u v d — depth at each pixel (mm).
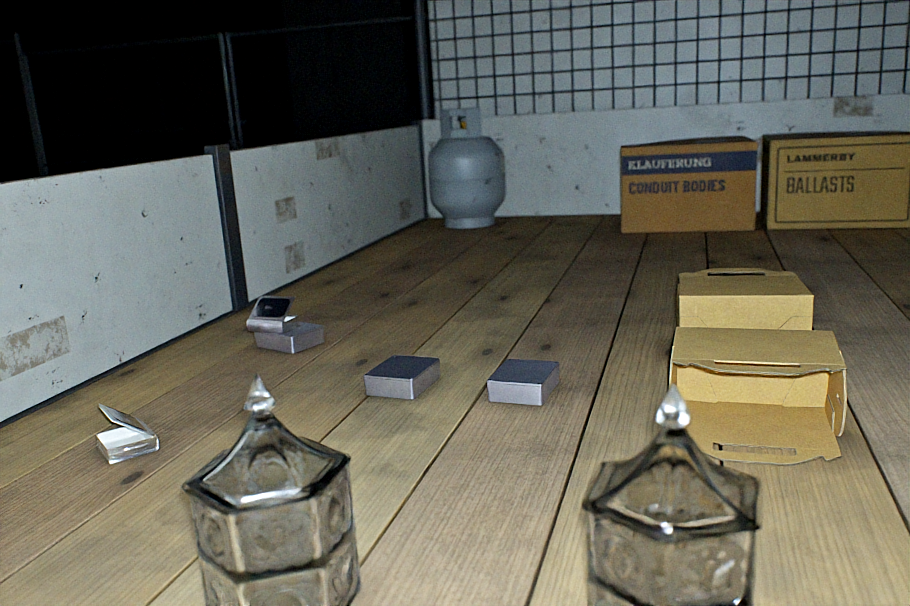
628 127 3205
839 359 1071
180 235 1848
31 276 1433
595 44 3313
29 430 1344
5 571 917
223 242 2018
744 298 1426
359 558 899
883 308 1736
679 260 2345
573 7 3161
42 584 886
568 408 1292
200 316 1927
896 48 2889
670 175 2766
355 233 2805
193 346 1778
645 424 1210
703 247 2512
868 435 1128
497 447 1163
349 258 2704
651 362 1484
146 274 1735
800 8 2942
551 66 3241
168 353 1736
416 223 3405
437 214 3522
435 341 1700
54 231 1484
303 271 2434
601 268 2305
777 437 1131
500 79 3457
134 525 1003
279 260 2292
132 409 1412
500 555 888
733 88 3208
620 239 2738
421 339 1719
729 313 1438
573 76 3369
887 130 2952
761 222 2915
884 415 1191
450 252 2692
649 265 2303
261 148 2189
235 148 6526
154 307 1762
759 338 1180
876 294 1851
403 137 3255
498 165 3128
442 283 2238
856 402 1244
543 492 1023
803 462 1058
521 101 3455
